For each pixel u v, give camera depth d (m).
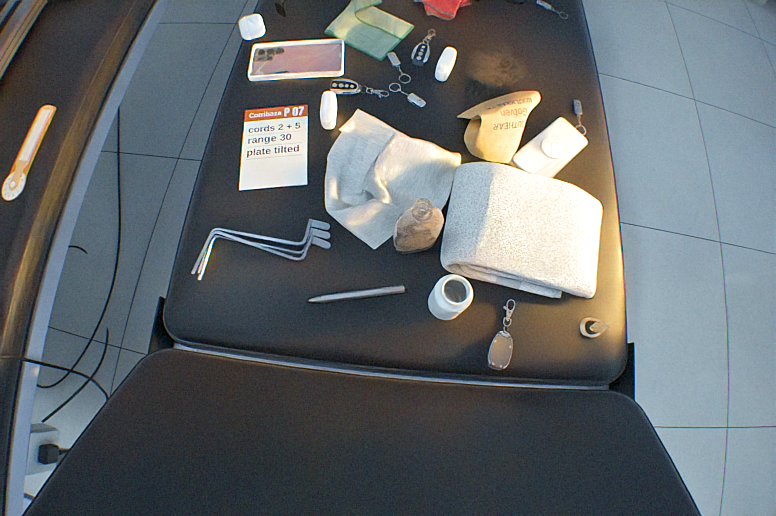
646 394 1.011
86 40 0.704
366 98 0.658
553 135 0.636
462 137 0.639
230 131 0.632
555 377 0.537
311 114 0.645
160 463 0.355
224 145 0.624
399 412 0.463
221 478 0.354
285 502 0.343
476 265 0.532
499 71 0.682
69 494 0.299
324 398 0.473
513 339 0.542
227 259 0.567
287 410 0.448
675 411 0.995
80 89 0.669
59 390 0.966
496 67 0.688
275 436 0.412
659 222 1.173
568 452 0.418
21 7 0.681
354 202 0.592
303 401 0.464
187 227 0.585
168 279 1.079
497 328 0.546
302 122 0.635
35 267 0.596
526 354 0.536
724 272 1.127
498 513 0.348
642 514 0.338
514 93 0.620
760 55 1.471
